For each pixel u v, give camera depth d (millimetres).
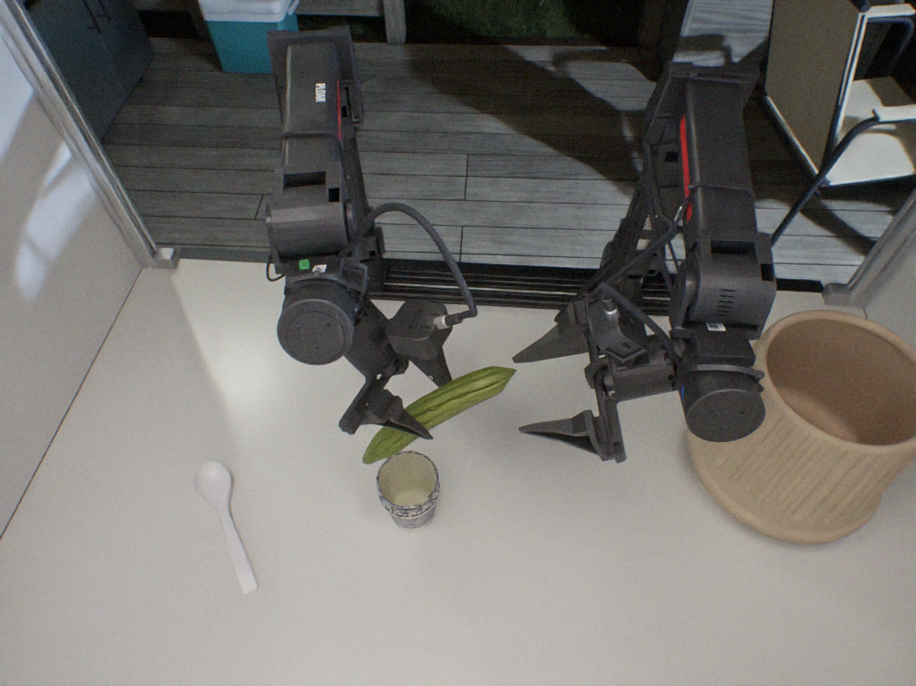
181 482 882
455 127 2827
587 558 813
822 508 730
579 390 962
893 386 759
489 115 2877
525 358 672
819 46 1768
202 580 803
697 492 864
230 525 834
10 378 839
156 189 2601
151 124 2870
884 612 771
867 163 2001
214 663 747
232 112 2913
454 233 2428
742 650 748
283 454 905
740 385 516
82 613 782
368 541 829
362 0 3124
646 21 3095
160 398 964
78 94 2467
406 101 2950
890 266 972
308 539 832
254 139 2792
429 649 752
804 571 800
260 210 2519
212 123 2865
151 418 943
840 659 742
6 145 810
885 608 774
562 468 887
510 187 2582
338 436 921
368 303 612
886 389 772
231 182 2622
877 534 827
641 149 2716
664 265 693
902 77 3002
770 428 699
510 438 916
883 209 2473
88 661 751
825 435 653
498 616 773
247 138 2797
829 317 750
